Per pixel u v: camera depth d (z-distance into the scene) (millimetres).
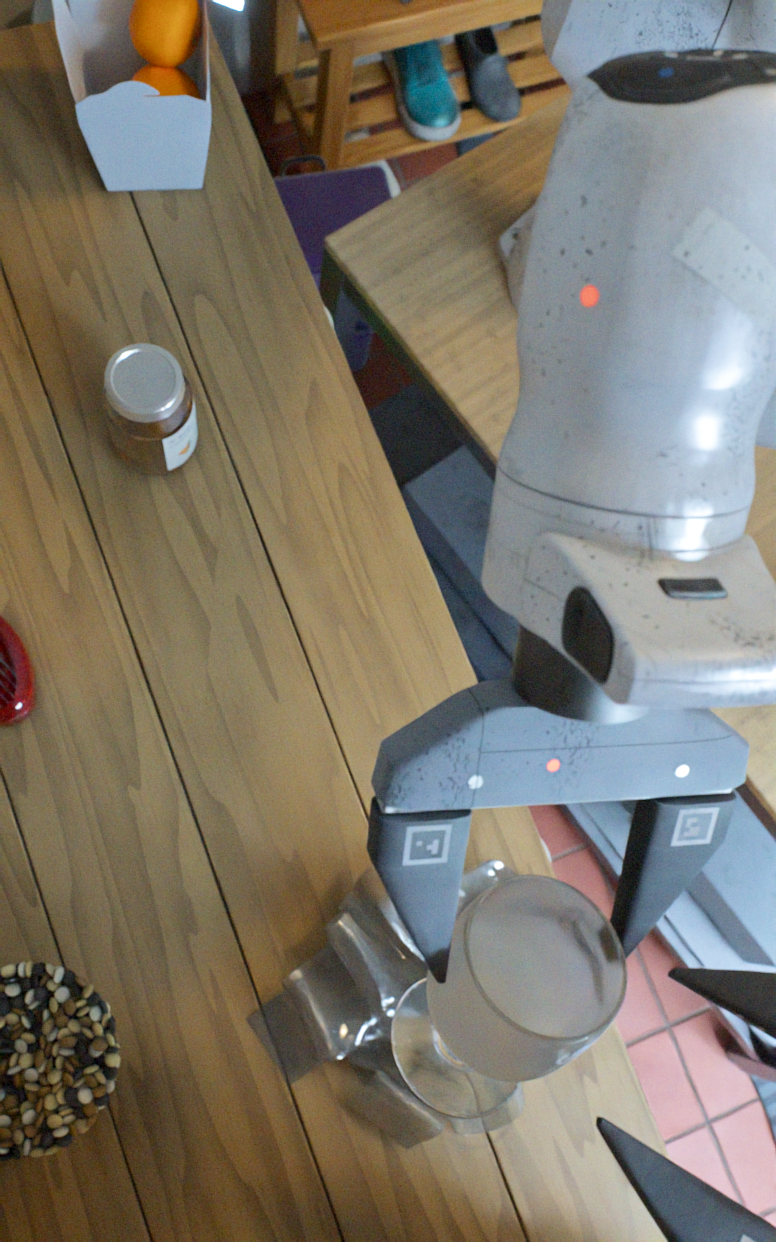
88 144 856
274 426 899
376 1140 785
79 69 857
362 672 861
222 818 823
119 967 791
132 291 912
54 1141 687
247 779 832
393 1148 785
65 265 910
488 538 376
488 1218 782
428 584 884
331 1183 775
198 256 926
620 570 326
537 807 1728
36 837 805
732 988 470
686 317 301
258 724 842
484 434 1077
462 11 1524
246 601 863
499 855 841
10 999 705
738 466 335
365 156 1797
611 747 402
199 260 925
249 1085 783
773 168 290
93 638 843
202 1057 784
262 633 859
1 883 794
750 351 310
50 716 825
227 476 885
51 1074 694
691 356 306
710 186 288
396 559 886
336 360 919
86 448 876
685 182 289
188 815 821
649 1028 1671
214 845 818
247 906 811
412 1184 781
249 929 807
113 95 787
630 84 296
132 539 864
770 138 287
